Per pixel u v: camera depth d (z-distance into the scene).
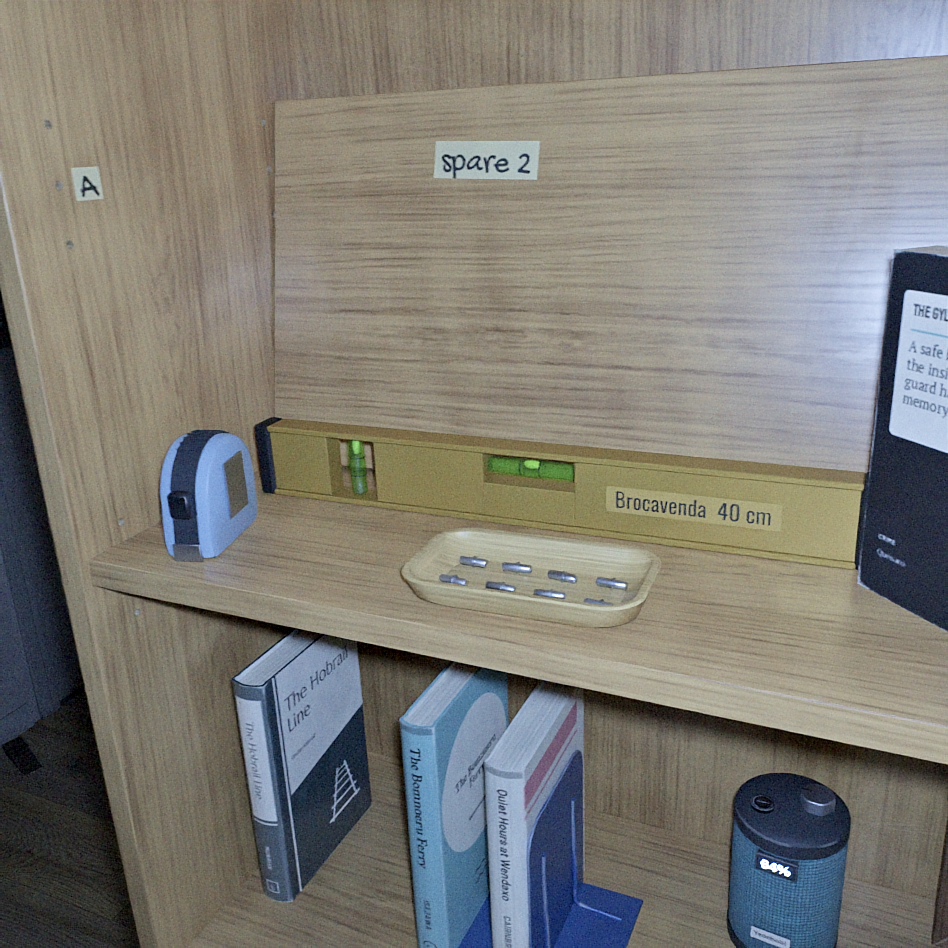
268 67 0.669
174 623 0.641
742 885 0.642
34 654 2.265
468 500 0.594
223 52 0.626
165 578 0.539
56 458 0.537
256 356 0.692
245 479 0.584
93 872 1.812
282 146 0.680
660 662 0.427
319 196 0.672
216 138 0.628
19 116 0.491
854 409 0.543
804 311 0.547
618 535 0.557
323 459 0.630
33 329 0.513
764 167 0.545
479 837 0.693
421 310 0.651
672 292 0.577
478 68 0.643
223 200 0.641
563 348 0.612
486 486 0.585
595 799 0.807
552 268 0.607
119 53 0.546
